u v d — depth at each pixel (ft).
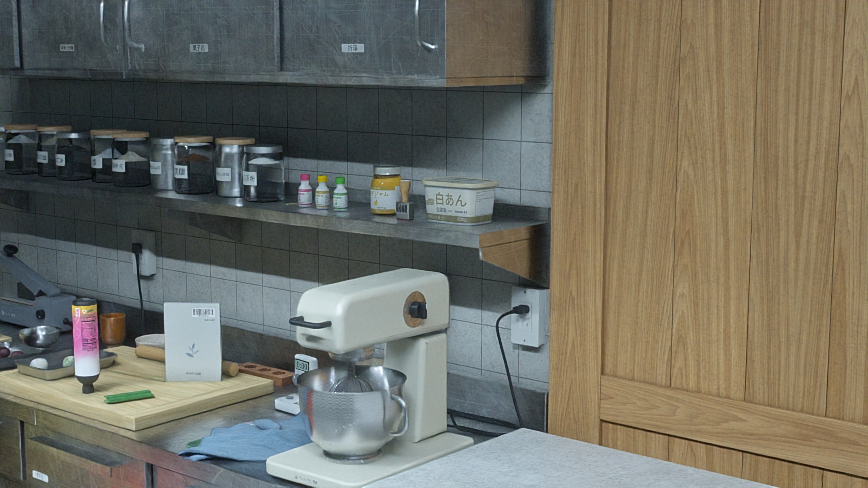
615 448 8.449
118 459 8.859
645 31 7.950
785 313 7.562
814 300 7.436
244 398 9.621
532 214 8.744
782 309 7.572
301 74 8.540
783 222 7.505
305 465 7.790
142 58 9.638
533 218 8.743
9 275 13.144
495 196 8.981
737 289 7.746
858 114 7.144
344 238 9.983
